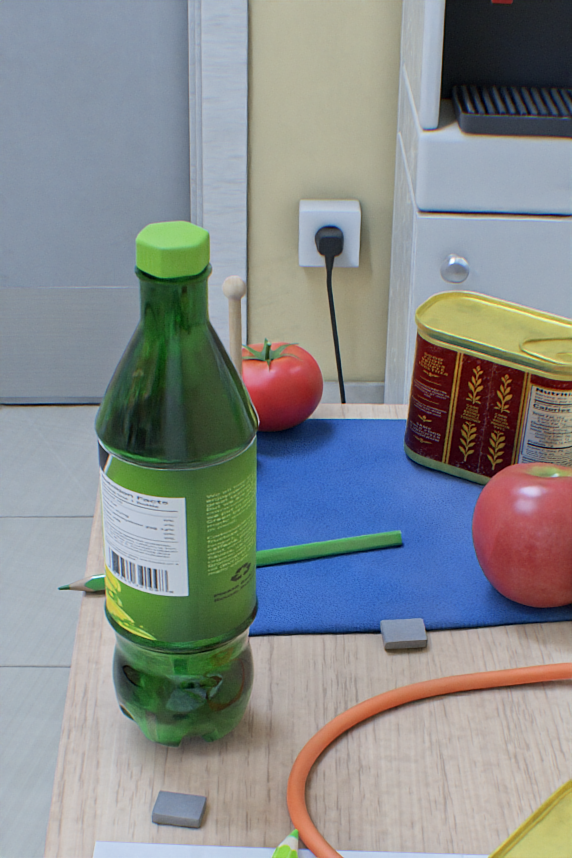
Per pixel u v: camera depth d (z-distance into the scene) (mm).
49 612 2092
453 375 877
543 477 785
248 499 662
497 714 752
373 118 2202
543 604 799
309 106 2192
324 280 2341
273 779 714
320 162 2238
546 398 858
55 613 2091
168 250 601
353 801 704
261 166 2241
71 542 2222
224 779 713
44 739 1893
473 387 875
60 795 703
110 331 2446
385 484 907
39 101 2240
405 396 2085
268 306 2363
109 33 2186
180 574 661
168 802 693
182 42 2196
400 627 792
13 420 2489
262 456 928
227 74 2152
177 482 637
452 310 896
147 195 2325
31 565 2177
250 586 689
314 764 722
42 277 2395
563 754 730
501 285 1978
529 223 1932
